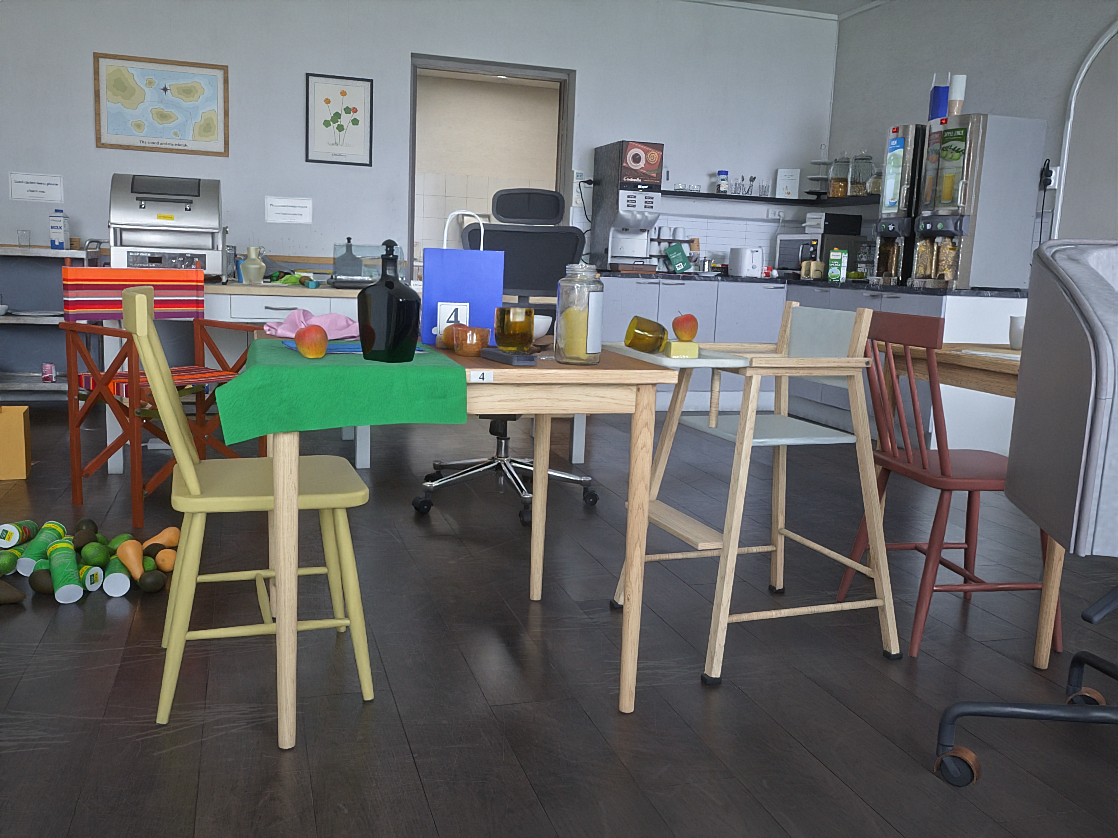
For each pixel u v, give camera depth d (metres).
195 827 1.609
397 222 6.176
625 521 3.621
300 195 5.976
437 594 2.759
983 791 1.828
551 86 8.955
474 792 1.750
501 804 1.715
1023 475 1.662
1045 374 1.584
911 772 1.887
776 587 2.891
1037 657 2.411
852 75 6.698
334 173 6.013
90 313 3.474
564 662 2.331
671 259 6.232
